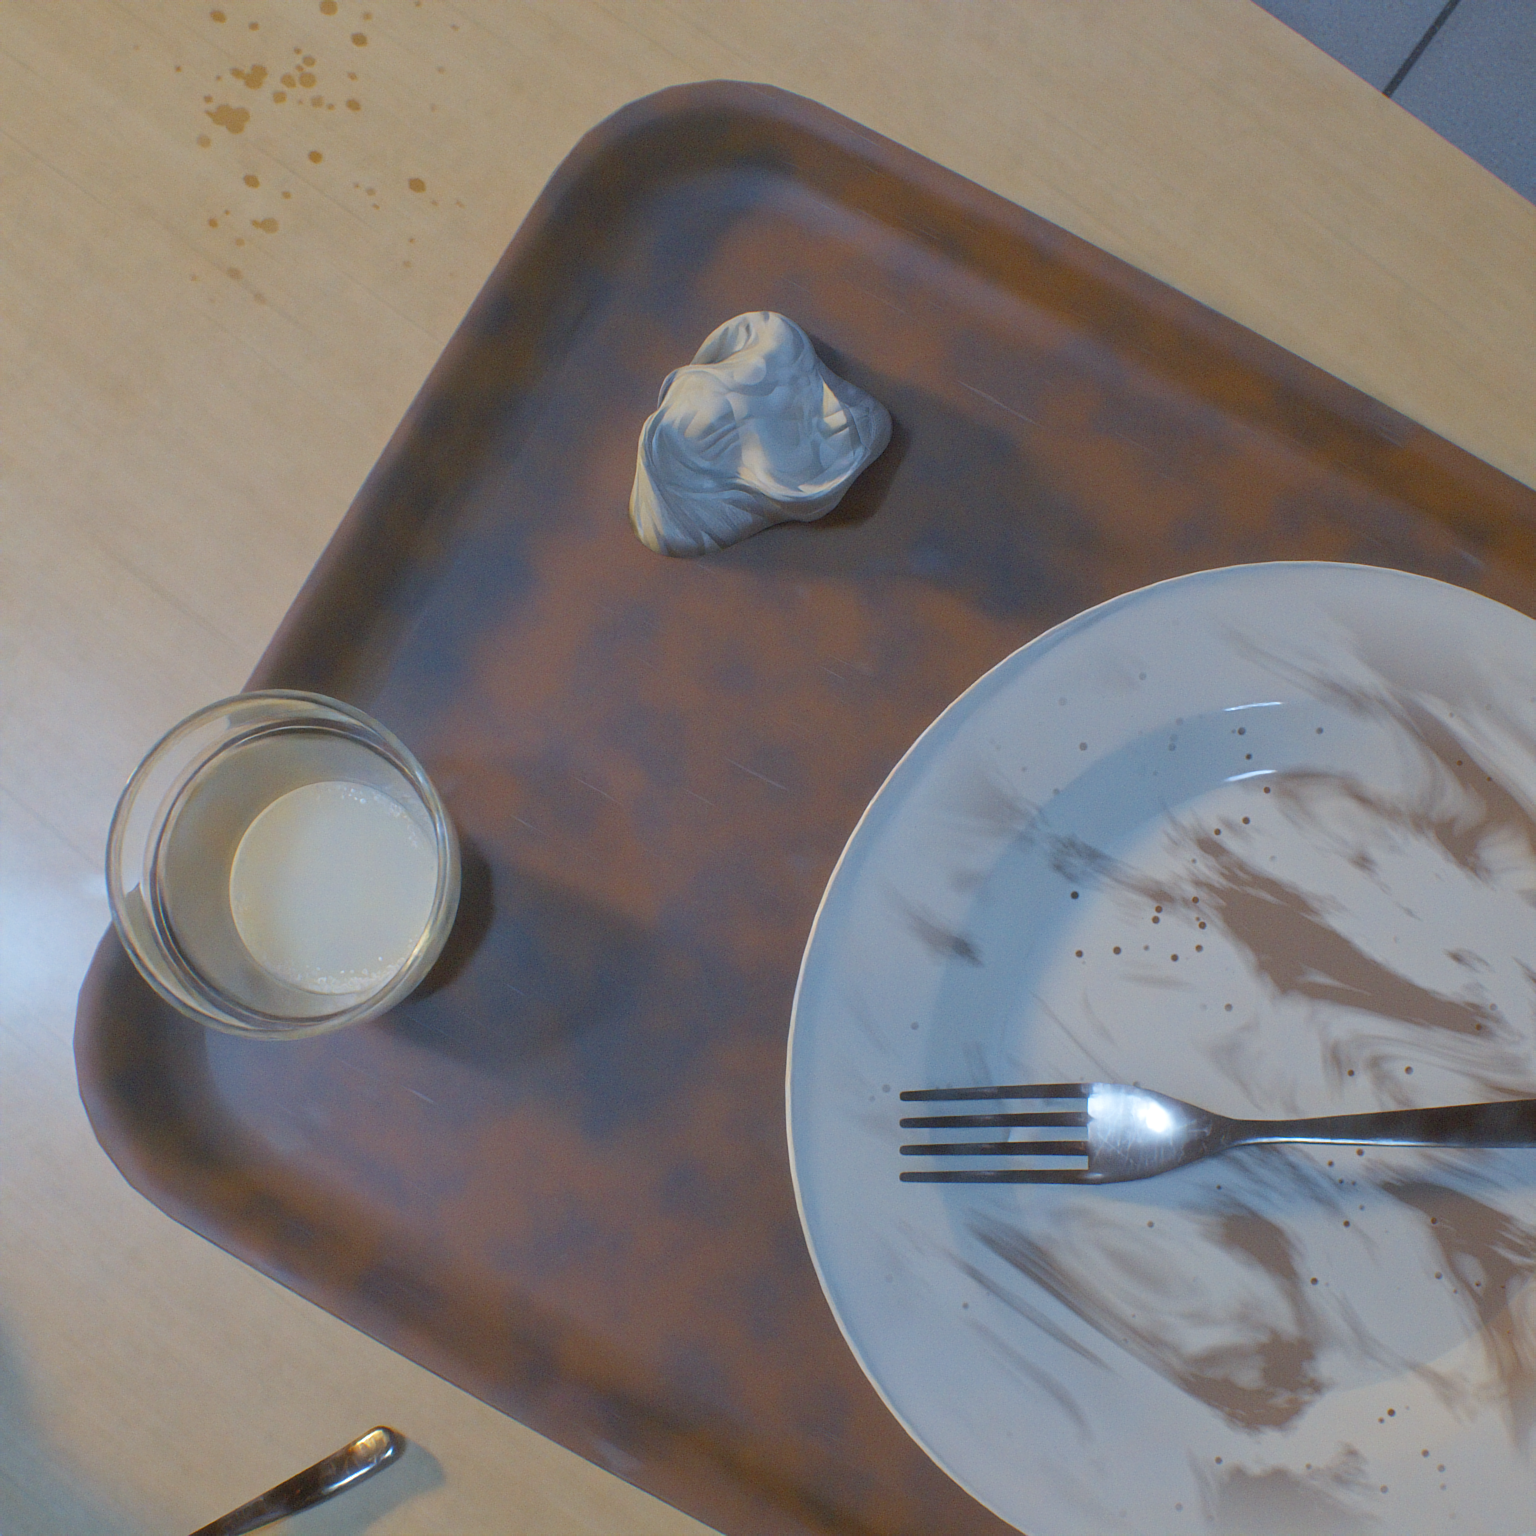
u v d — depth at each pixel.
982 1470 0.511
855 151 0.563
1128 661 0.539
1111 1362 0.526
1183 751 0.543
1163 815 0.547
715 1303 0.538
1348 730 0.544
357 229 0.581
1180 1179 0.535
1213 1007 0.540
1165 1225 0.533
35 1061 0.552
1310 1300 0.530
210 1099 0.545
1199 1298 0.531
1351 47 1.369
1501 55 1.369
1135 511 0.564
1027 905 0.541
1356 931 0.543
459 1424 0.539
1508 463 0.572
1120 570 0.562
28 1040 0.552
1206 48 0.587
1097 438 0.567
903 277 0.573
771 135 0.568
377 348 0.576
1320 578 0.539
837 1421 0.534
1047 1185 0.535
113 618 0.567
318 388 0.575
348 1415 0.540
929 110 0.585
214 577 0.568
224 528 0.570
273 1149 0.543
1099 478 0.565
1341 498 0.564
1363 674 0.541
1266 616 0.540
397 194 0.582
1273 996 0.540
